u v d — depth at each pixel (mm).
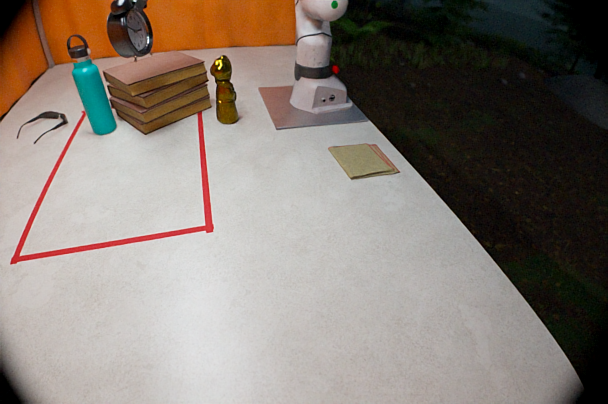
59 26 1215
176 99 877
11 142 806
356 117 990
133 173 722
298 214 651
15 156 754
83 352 408
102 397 367
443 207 696
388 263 568
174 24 1383
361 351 444
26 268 501
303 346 445
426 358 438
